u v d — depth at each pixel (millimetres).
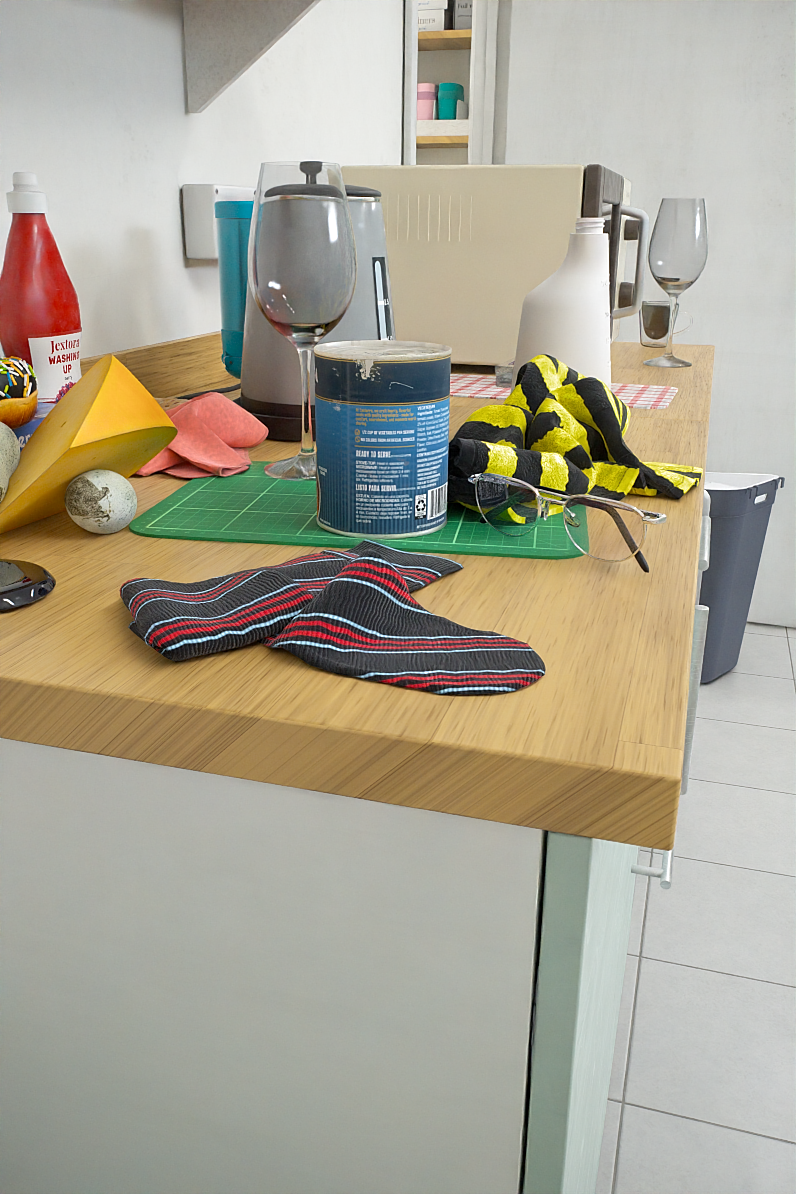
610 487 748
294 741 416
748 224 2662
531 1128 454
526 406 815
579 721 414
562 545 635
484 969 431
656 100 2648
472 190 1305
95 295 1041
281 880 447
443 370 630
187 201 1176
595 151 2737
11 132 894
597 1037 673
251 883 453
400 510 639
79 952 498
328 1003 462
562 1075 439
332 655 463
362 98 1719
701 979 1573
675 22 2578
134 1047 508
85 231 1013
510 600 547
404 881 428
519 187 1287
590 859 402
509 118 2788
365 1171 489
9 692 451
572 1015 428
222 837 449
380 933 441
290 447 917
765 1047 1444
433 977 440
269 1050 482
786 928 1690
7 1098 550
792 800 2069
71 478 640
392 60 1846
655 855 1883
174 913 472
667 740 400
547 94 2735
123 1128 530
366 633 481
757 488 2380
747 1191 1227
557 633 504
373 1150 483
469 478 660
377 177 1334
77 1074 527
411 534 647
